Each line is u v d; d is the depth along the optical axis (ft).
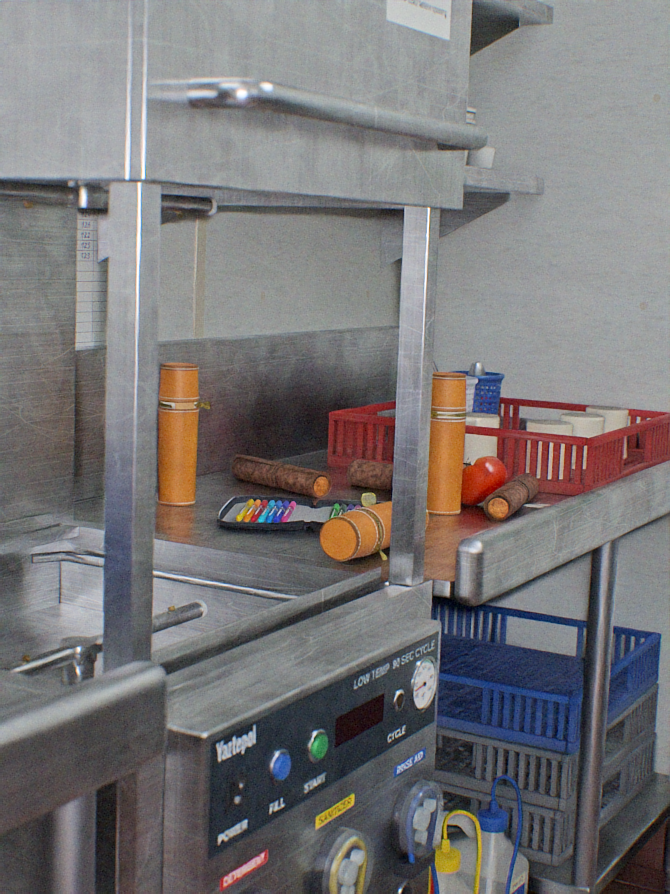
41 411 6.315
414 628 5.307
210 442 7.979
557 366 9.692
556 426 7.899
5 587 6.227
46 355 6.306
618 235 9.382
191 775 4.124
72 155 3.845
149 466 3.989
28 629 6.106
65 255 6.347
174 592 6.218
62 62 3.829
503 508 6.937
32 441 6.284
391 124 4.430
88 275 7.167
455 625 10.290
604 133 9.357
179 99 3.833
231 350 8.067
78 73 3.806
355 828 4.979
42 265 6.223
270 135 4.236
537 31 9.514
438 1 5.088
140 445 3.943
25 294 6.148
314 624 4.941
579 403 9.640
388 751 5.144
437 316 10.106
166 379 6.942
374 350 9.548
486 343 9.938
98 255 7.203
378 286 9.939
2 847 4.253
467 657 9.477
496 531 5.788
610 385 9.517
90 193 5.037
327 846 4.762
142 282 3.876
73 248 6.388
